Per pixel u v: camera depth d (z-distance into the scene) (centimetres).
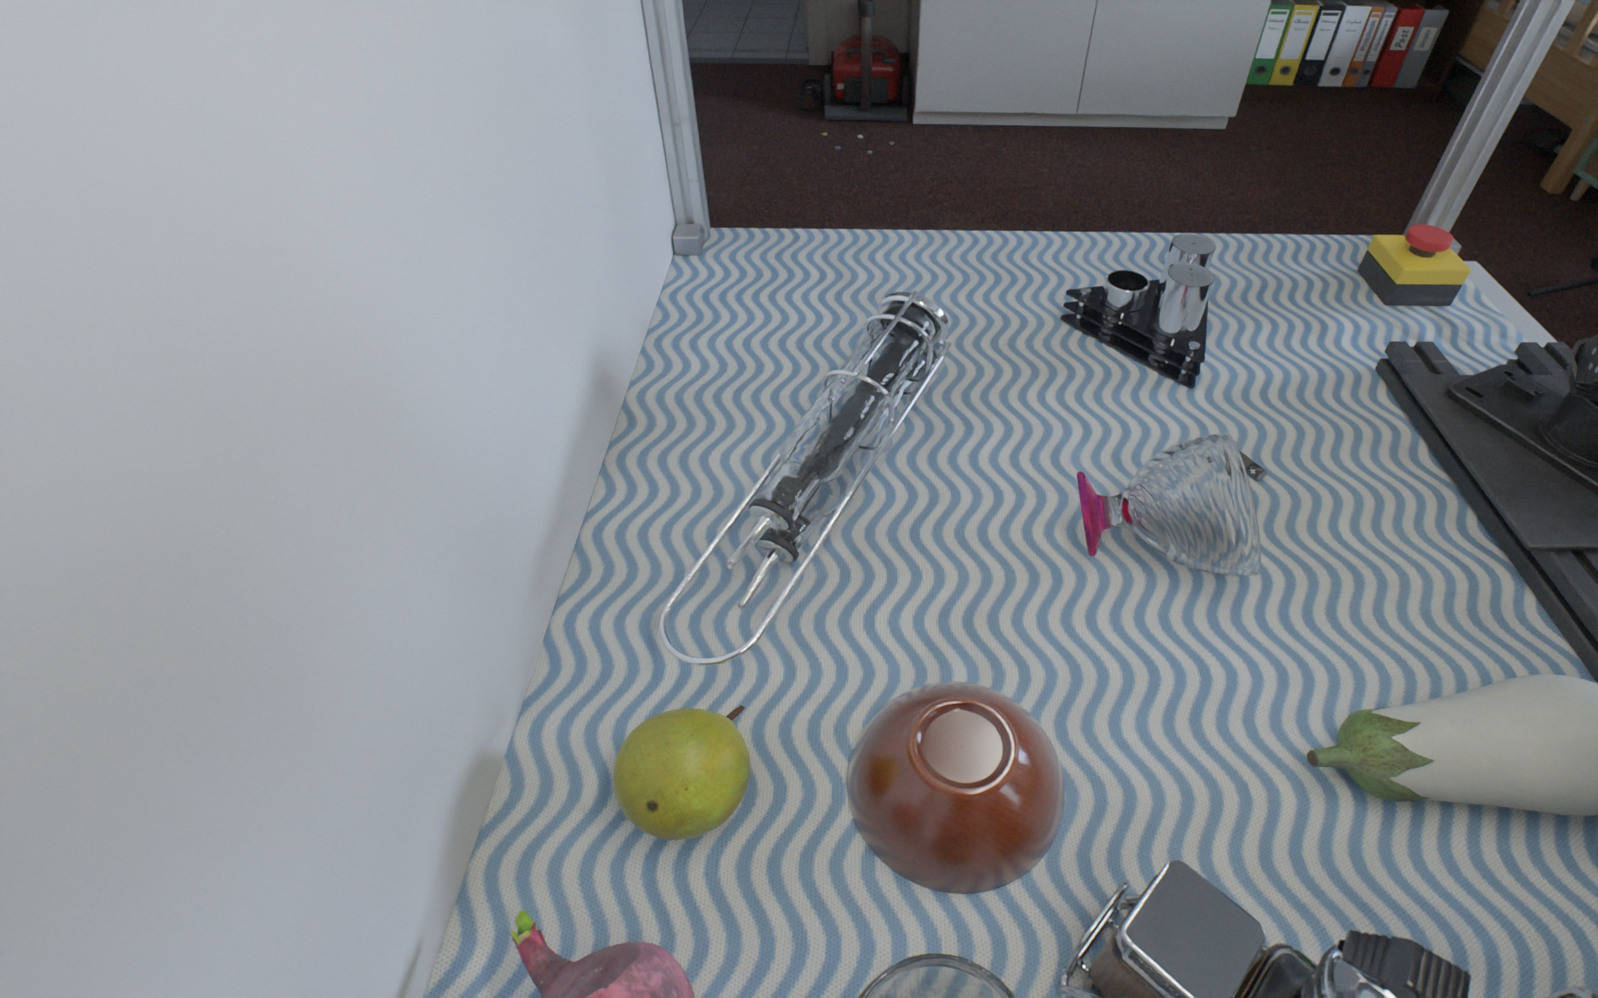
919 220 241.9
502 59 49.9
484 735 48.3
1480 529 66.5
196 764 27.3
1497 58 86.4
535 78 55.0
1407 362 77.1
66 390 22.7
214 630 28.0
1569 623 58.4
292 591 31.9
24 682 21.6
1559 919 45.3
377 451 37.5
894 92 294.6
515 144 52.1
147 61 25.1
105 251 23.8
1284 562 63.7
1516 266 228.9
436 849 42.9
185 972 26.8
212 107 27.7
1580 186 256.1
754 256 95.7
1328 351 84.1
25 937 21.6
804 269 93.9
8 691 21.2
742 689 54.9
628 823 48.3
